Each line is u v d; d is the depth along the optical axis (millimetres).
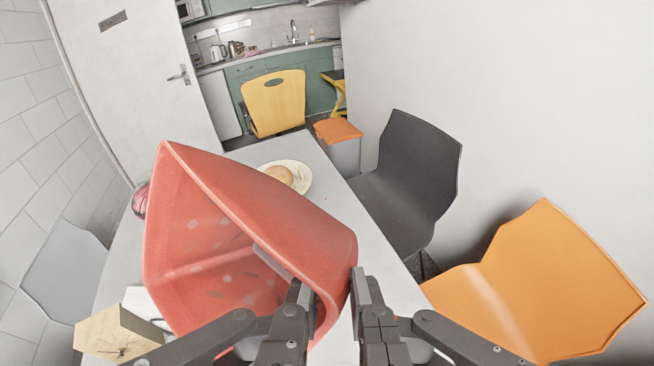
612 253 239
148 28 944
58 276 431
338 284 102
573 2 202
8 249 336
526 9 312
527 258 416
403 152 840
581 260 268
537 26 308
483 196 678
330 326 88
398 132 828
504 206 591
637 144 174
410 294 334
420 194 795
